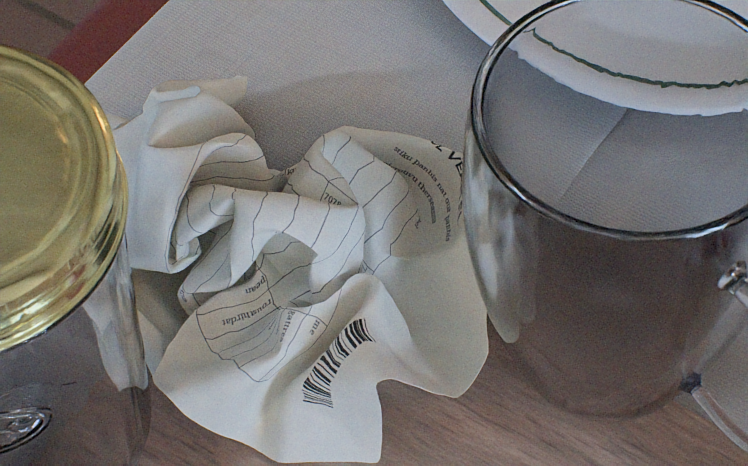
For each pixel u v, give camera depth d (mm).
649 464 556
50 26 1673
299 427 551
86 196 457
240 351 551
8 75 483
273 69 648
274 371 546
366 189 584
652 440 560
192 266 600
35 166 464
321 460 557
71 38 1051
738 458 556
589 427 563
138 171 560
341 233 545
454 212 596
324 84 644
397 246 592
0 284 442
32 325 453
